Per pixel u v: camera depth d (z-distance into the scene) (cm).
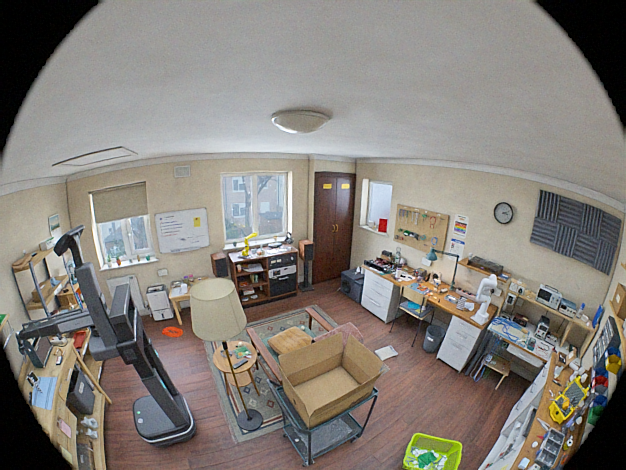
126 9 9.6
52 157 64.6
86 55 14.2
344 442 145.1
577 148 44.3
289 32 33.1
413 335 285.6
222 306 106.9
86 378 123.5
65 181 161.7
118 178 218.2
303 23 29.7
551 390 72.5
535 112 40.9
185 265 310.5
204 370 212.2
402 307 278.2
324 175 373.3
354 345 136.6
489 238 219.5
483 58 28.4
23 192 67.6
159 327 267.5
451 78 44.5
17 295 54.7
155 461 91.2
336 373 142.5
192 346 245.7
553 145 59.5
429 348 247.7
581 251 113.8
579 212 111.7
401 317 328.5
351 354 138.0
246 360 175.0
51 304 116.4
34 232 95.3
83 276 67.9
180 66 39.9
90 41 11.0
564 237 131.7
